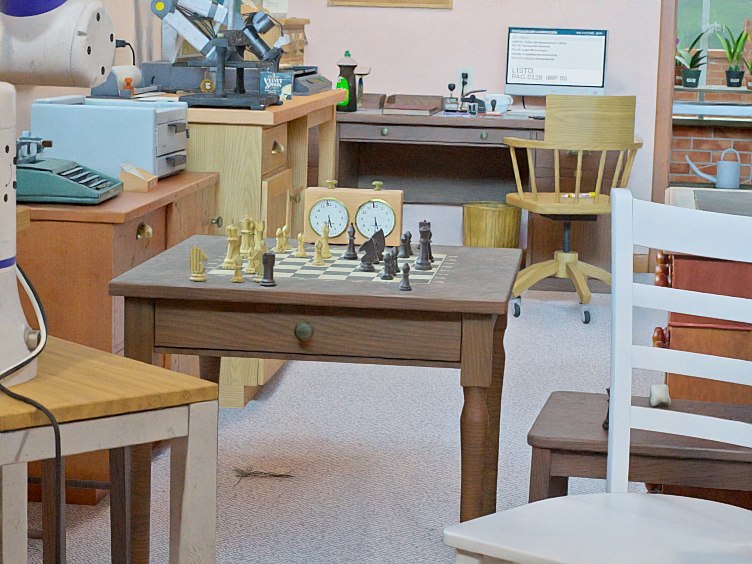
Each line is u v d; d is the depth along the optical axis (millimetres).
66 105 4953
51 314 4334
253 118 5362
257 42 6087
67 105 4952
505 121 7869
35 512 4329
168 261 3465
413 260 3574
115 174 4955
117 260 4342
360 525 4300
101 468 4374
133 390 1729
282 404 5585
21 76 2058
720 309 2851
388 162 8702
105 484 3817
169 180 5053
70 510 4355
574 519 2724
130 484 3284
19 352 1745
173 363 4898
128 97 5795
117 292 3197
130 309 3223
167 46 6613
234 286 3180
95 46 2047
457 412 5543
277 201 5638
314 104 6111
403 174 8702
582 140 7078
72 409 1663
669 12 8488
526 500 4562
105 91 5837
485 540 2597
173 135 5116
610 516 2748
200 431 1764
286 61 7160
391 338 3183
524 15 8587
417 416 5473
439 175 8681
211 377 3852
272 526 4270
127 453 3811
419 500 4534
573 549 2567
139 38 6557
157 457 4889
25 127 5285
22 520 2064
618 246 2887
